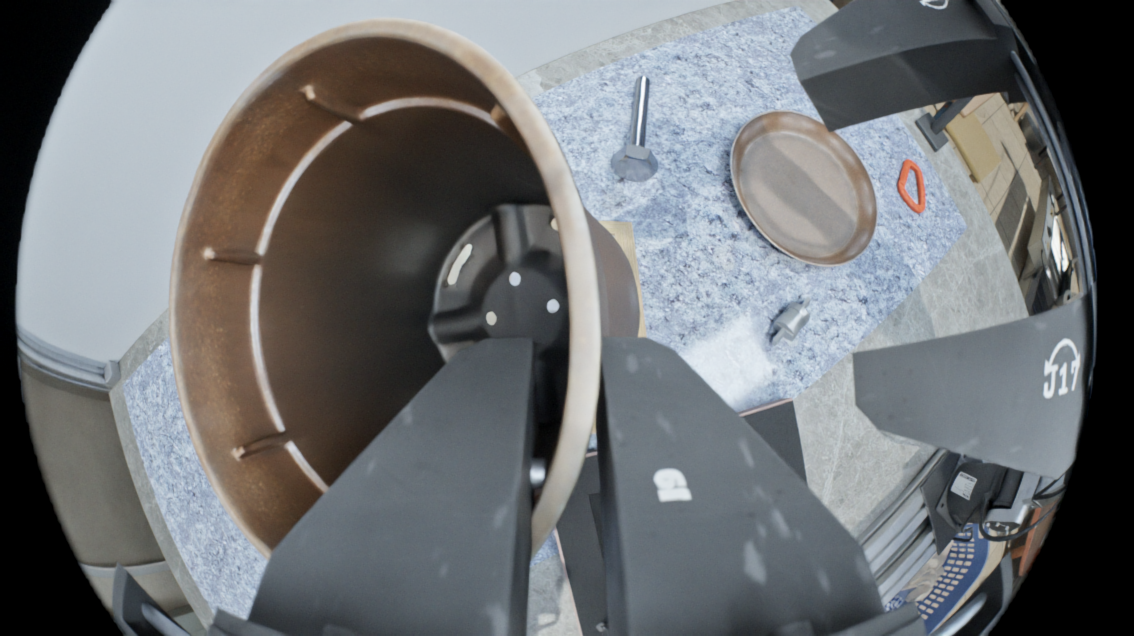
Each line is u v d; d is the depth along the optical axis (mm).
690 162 523
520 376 88
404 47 98
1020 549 753
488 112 126
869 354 74
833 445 451
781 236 496
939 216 509
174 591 885
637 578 50
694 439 72
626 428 75
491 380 87
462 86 112
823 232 497
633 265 443
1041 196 1049
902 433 66
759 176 512
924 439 62
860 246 476
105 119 208
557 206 80
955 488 367
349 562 51
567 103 542
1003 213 1286
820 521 54
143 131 267
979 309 479
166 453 454
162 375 477
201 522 435
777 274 493
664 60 557
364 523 57
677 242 502
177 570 415
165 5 174
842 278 491
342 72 118
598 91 546
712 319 483
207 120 324
